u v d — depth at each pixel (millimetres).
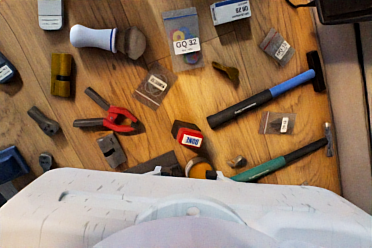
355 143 497
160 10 405
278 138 524
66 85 380
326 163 579
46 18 352
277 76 489
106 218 104
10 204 107
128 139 441
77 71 394
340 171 586
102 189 135
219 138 488
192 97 454
